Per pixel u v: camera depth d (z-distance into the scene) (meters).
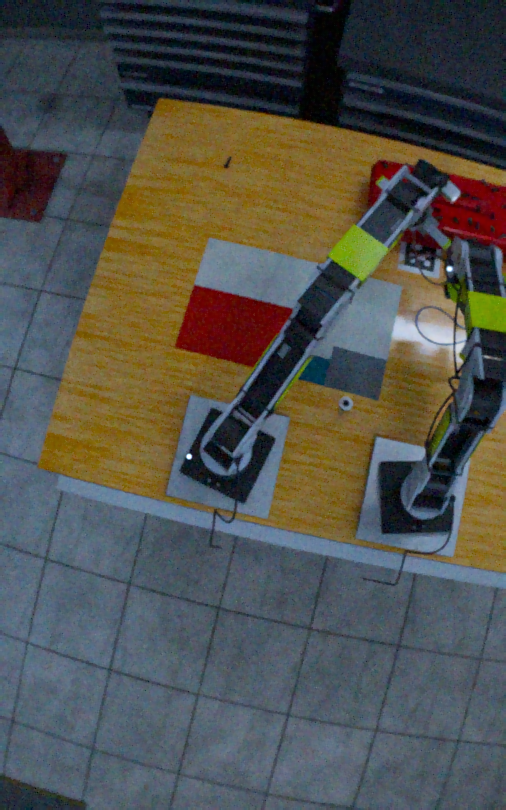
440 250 1.393
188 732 1.928
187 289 1.371
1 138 2.054
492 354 0.870
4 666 1.968
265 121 1.471
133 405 1.315
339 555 1.252
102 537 2.071
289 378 1.089
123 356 1.339
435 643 1.991
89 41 2.546
